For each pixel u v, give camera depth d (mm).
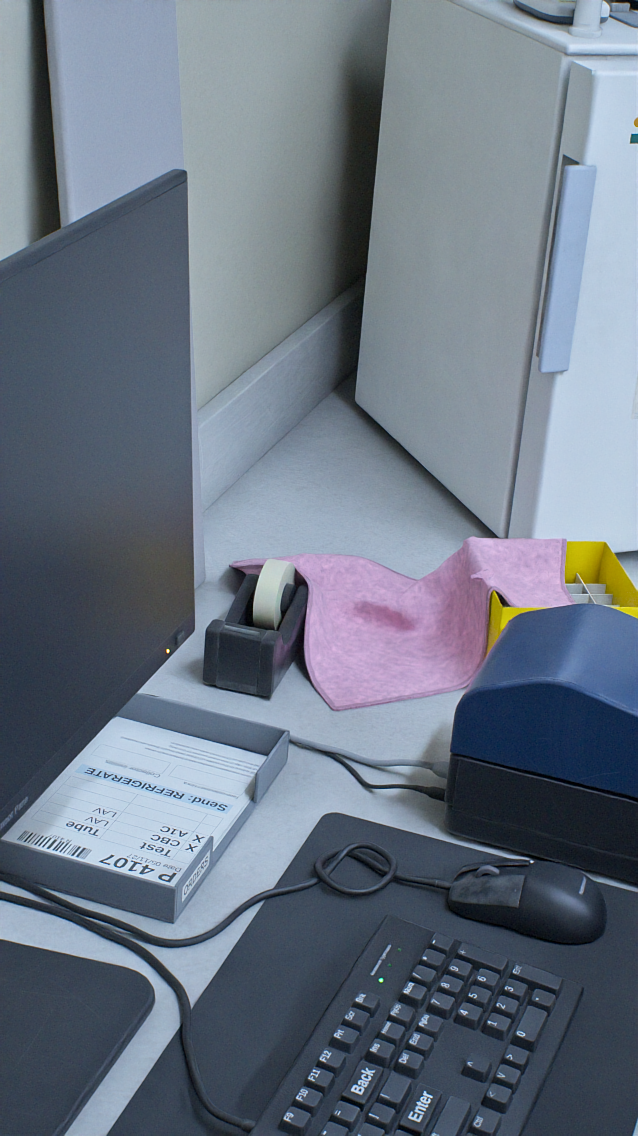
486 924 1330
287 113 1944
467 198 1863
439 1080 1159
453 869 1386
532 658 1387
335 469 2031
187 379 1228
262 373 1990
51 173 1474
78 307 1064
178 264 1186
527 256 1764
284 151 1961
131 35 1488
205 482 1893
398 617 1696
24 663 1069
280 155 1952
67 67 1396
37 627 1078
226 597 1748
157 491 1211
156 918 1309
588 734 1349
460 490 1944
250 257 1935
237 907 1330
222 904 1332
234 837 1404
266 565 1641
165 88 1559
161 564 1235
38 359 1028
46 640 1091
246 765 1487
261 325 2012
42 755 1110
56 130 1408
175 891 1294
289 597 1644
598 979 1285
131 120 1507
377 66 2194
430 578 1709
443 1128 1113
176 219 1172
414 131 1958
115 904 1317
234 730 1505
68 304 1051
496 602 1597
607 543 1711
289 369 2066
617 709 1334
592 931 1315
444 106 1889
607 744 1347
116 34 1464
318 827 1421
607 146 1655
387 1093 1132
